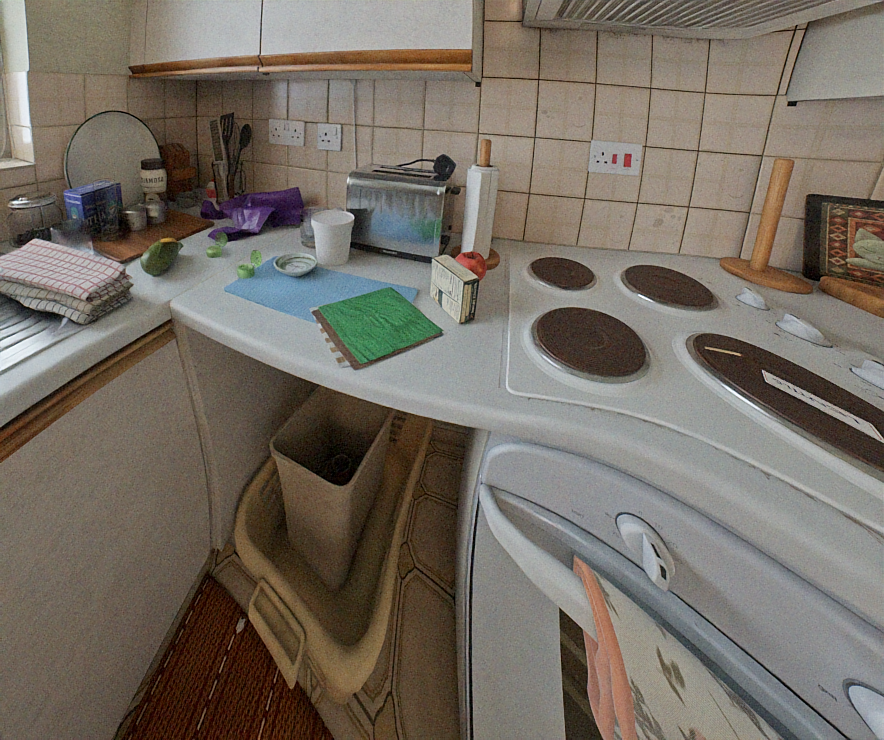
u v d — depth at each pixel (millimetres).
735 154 692
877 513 287
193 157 1315
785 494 286
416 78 910
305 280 690
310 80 1107
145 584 542
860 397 385
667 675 284
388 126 1032
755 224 690
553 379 399
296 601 564
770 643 294
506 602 398
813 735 301
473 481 449
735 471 292
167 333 572
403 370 446
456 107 954
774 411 335
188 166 1197
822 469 305
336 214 823
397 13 675
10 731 430
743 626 299
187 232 863
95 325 455
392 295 639
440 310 603
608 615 297
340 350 483
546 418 343
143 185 949
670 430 318
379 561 742
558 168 872
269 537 751
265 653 647
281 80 1148
